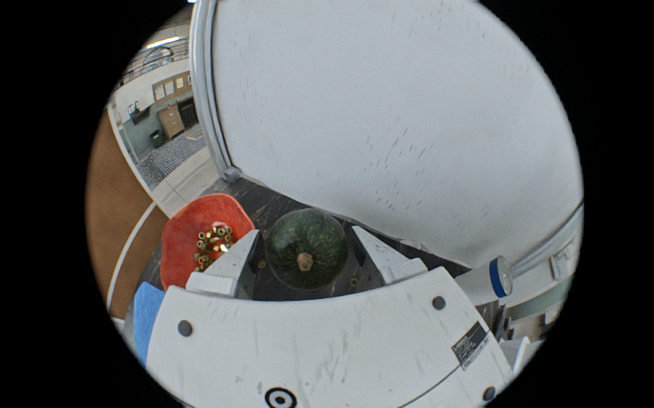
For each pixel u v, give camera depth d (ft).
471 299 0.449
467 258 0.725
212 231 0.601
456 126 0.311
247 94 0.473
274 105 0.479
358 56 0.278
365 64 0.294
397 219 0.715
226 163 0.841
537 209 0.228
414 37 0.173
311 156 0.622
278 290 0.543
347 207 0.820
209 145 0.673
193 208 0.511
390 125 0.429
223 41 0.235
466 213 0.527
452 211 0.575
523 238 0.366
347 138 0.514
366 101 0.390
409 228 0.736
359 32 0.211
